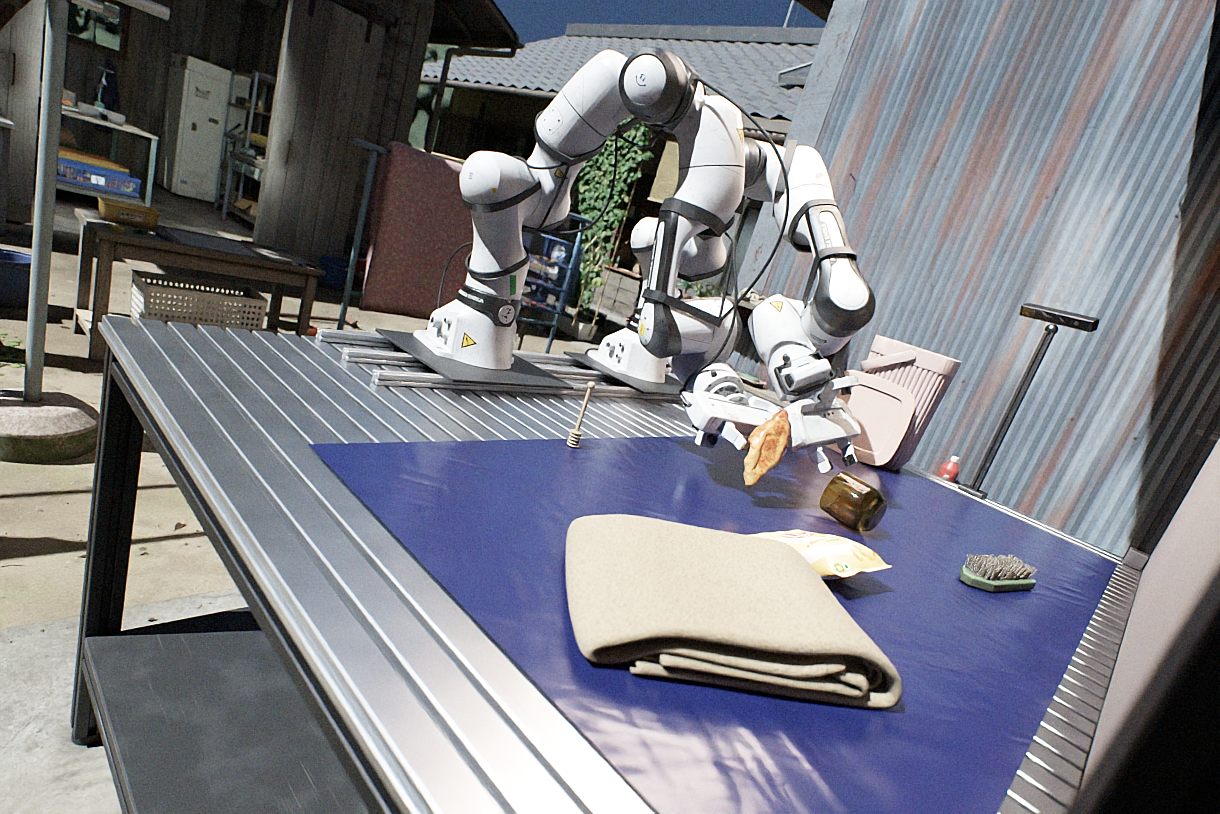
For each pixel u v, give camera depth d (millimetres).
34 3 4100
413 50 5881
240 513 576
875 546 1018
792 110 5980
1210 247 1732
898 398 1558
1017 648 809
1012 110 2040
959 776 528
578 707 470
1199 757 146
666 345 1073
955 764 542
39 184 1774
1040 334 1990
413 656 470
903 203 2254
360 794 430
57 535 1624
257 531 558
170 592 1555
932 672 682
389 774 387
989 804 506
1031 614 940
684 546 677
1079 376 1918
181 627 1146
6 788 1032
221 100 8250
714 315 1084
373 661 453
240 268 2949
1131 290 1844
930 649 732
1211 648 145
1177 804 149
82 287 2865
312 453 732
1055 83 1964
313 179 5653
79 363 2628
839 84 2404
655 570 599
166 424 718
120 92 8119
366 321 4875
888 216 2288
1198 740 146
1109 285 1873
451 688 451
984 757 564
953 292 2152
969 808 494
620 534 658
